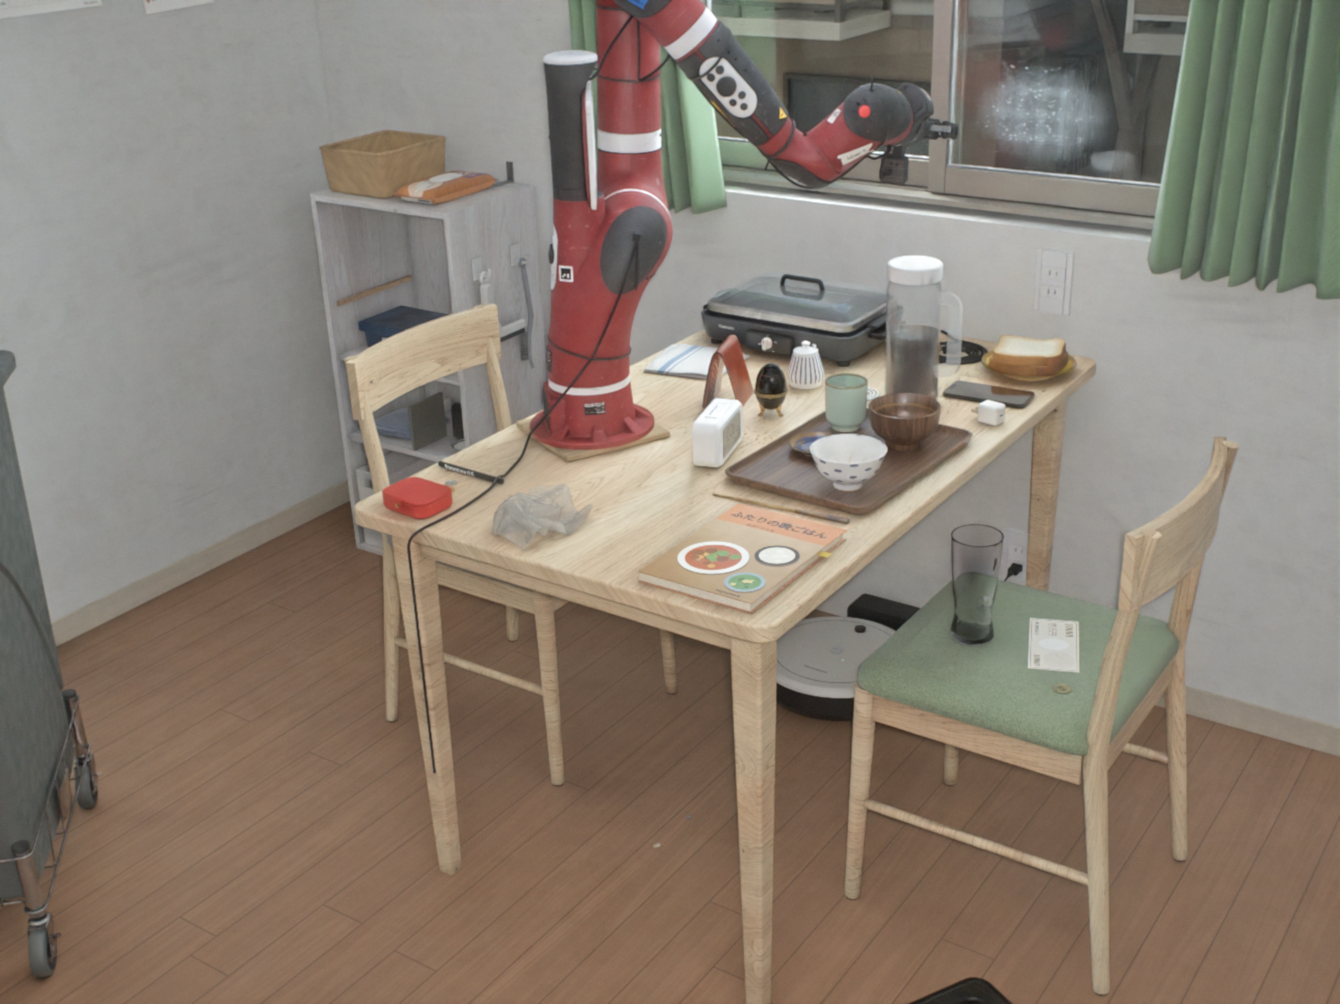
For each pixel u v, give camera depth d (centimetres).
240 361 368.2
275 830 275.9
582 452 247.8
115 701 318.4
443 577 284.2
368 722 307.9
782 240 314.8
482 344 305.0
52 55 310.8
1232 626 289.6
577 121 233.4
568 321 244.5
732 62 234.2
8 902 241.8
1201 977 234.1
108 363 337.3
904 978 236.0
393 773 291.2
